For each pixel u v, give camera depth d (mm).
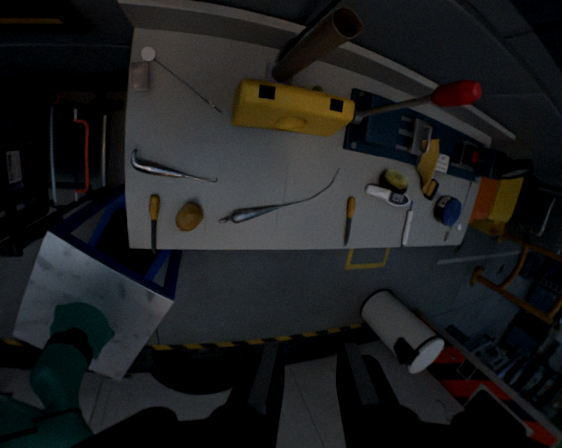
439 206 659
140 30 311
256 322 1694
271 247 547
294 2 262
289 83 424
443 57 321
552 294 3705
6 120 369
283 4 270
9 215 407
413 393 1668
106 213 928
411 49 330
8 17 203
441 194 674
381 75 438
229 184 467
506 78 306
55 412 285
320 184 529
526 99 347
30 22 228
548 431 953
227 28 321
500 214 1117
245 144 448
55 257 457
